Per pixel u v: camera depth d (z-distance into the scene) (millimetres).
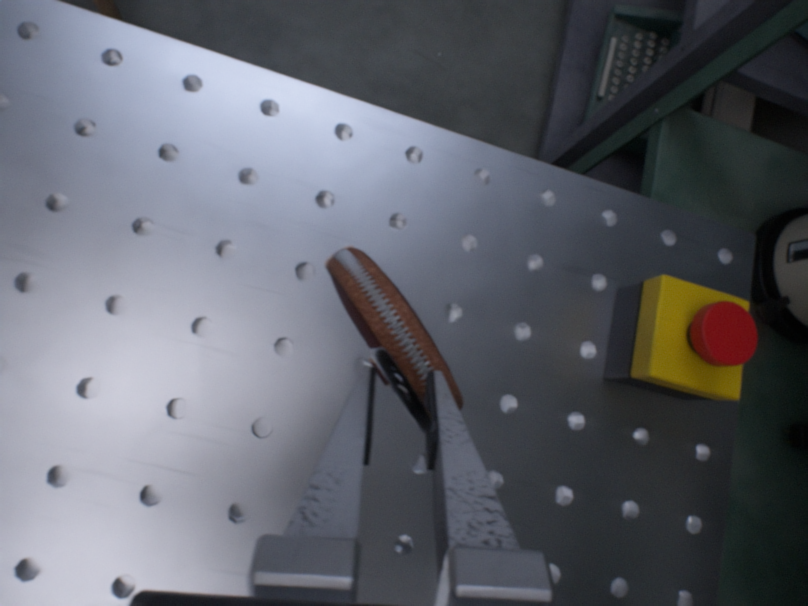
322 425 376
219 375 367
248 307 378
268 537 128
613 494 414
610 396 426
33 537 330
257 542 127
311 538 128
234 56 1201
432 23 1318
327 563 124
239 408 367
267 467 365
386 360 156
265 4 1235
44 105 369
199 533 350
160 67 390
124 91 382
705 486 431
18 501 331
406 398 152
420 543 378
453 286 412
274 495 363
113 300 371
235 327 374
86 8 1148
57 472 349
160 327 364
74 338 352
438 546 151
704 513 428
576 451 413
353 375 386
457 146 430
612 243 447
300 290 387
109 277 362
